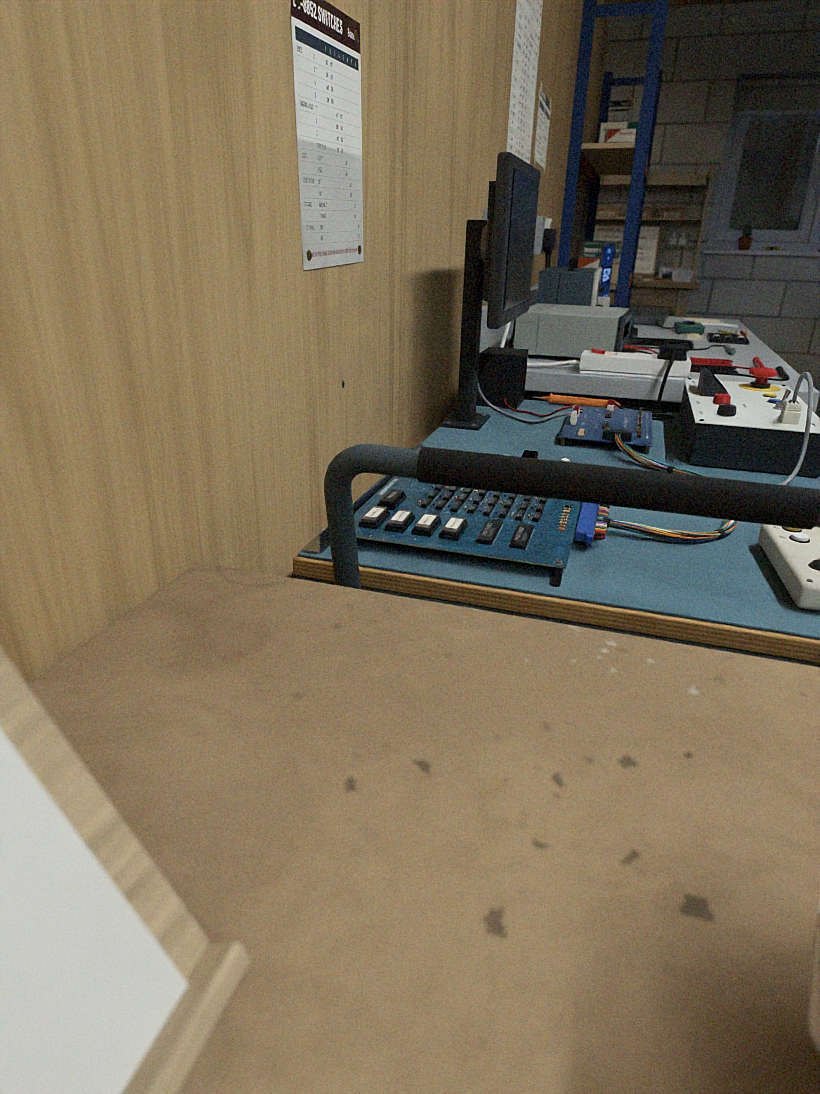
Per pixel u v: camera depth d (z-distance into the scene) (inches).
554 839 11.10
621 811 11.68
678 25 164.22
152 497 18.24
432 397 43.40
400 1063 8.06
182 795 11.82
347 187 26.95
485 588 22.65
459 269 45.25
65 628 15.90
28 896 7.15
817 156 171.48
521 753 12.94
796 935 9.65
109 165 15.17
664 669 15.57
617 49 169.56
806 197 175.51
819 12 155.80
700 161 173.21
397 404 36.88
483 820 11.44
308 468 27.30
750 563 24.50
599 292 67.79
